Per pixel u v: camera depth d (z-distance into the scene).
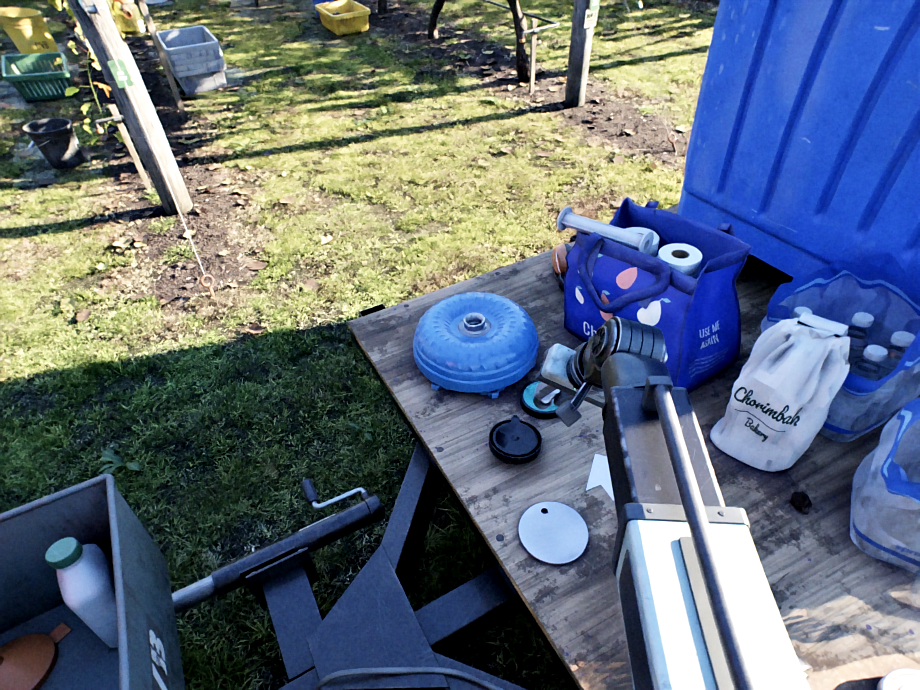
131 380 2.390
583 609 1.016
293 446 2.081
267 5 7.295
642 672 0.443
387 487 1.929
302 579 1.257
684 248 1.295
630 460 0.546
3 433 2.206
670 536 0.480
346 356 2.410
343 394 2.250
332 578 1.702
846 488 1.164
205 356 2.441
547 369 0.812
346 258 2.975
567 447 1.272
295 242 3.112
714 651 0.412
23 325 2.692
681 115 4.024
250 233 3.215
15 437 2.196
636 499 0.516
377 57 5.468
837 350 1.048
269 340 2.510
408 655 1.053
